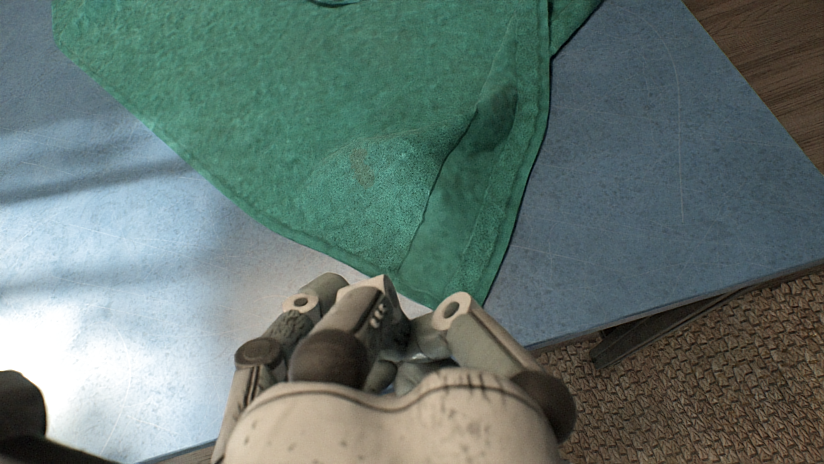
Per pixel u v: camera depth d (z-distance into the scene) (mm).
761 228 327
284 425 89
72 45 592
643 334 652
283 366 172
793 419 900
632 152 372
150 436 362
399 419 94
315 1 525
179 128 489
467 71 437
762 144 351
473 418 87
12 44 630
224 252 417
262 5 542
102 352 403
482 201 369
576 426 975
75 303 430
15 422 81
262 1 545
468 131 370
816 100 1162
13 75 600
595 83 405
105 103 537
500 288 350
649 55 405
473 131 372
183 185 460
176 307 405
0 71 610
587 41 425
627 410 967
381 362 173
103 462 85
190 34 549
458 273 358
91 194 483
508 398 93
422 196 364
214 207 441
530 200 374
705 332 995
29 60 606
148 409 372
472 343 135
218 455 130
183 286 412
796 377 927
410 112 431
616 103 393
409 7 488
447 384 94
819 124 1136
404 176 369
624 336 768
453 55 448
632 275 333
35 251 467
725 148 356
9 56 620
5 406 79
